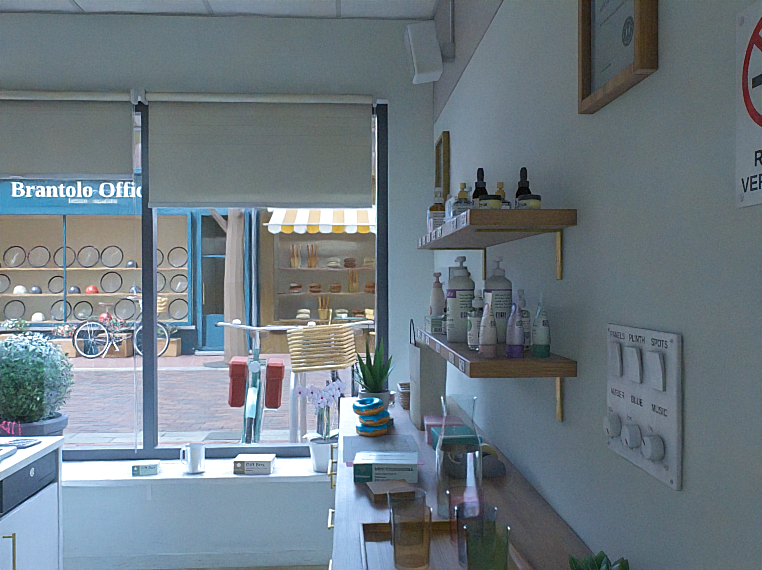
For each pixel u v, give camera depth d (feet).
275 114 10.692
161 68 10.636
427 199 10.883
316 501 10.830
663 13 3.004
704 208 2.665
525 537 4.082
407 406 8.165
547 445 4.765
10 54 10.508
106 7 10.367
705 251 2.659
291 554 10.793
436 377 7.001
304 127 10.710
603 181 3.711
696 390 2.731
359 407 6.670
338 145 10.734
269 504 10.790
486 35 6.785
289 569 10.643
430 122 10.875
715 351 2.589
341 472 5.484
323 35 10.769
